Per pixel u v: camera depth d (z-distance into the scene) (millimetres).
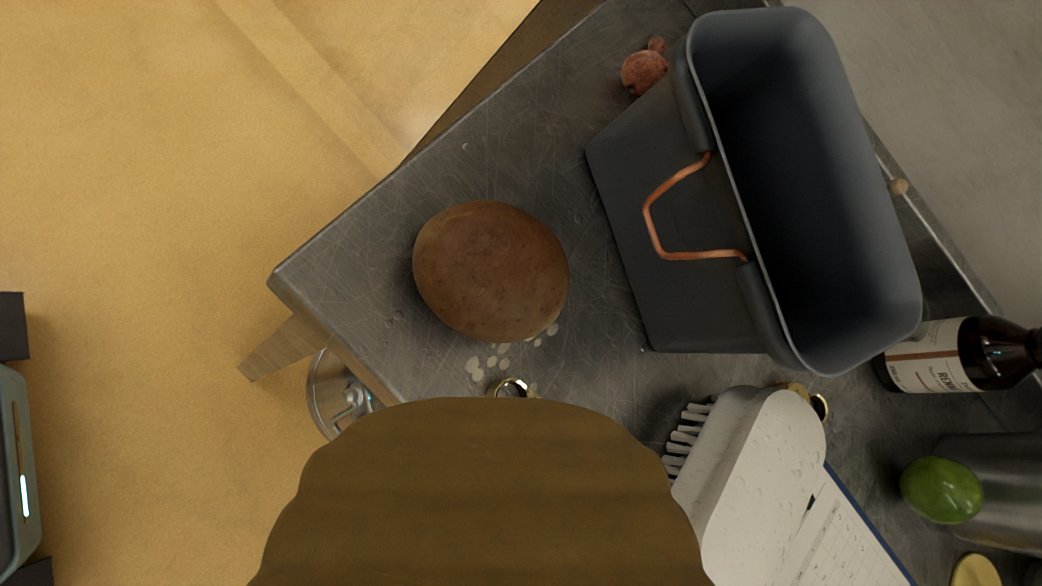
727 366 488
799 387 498
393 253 381
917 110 560
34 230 1048
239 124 1235
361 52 1386
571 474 152
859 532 513
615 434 172
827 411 509
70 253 1065
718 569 353
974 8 484
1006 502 515
